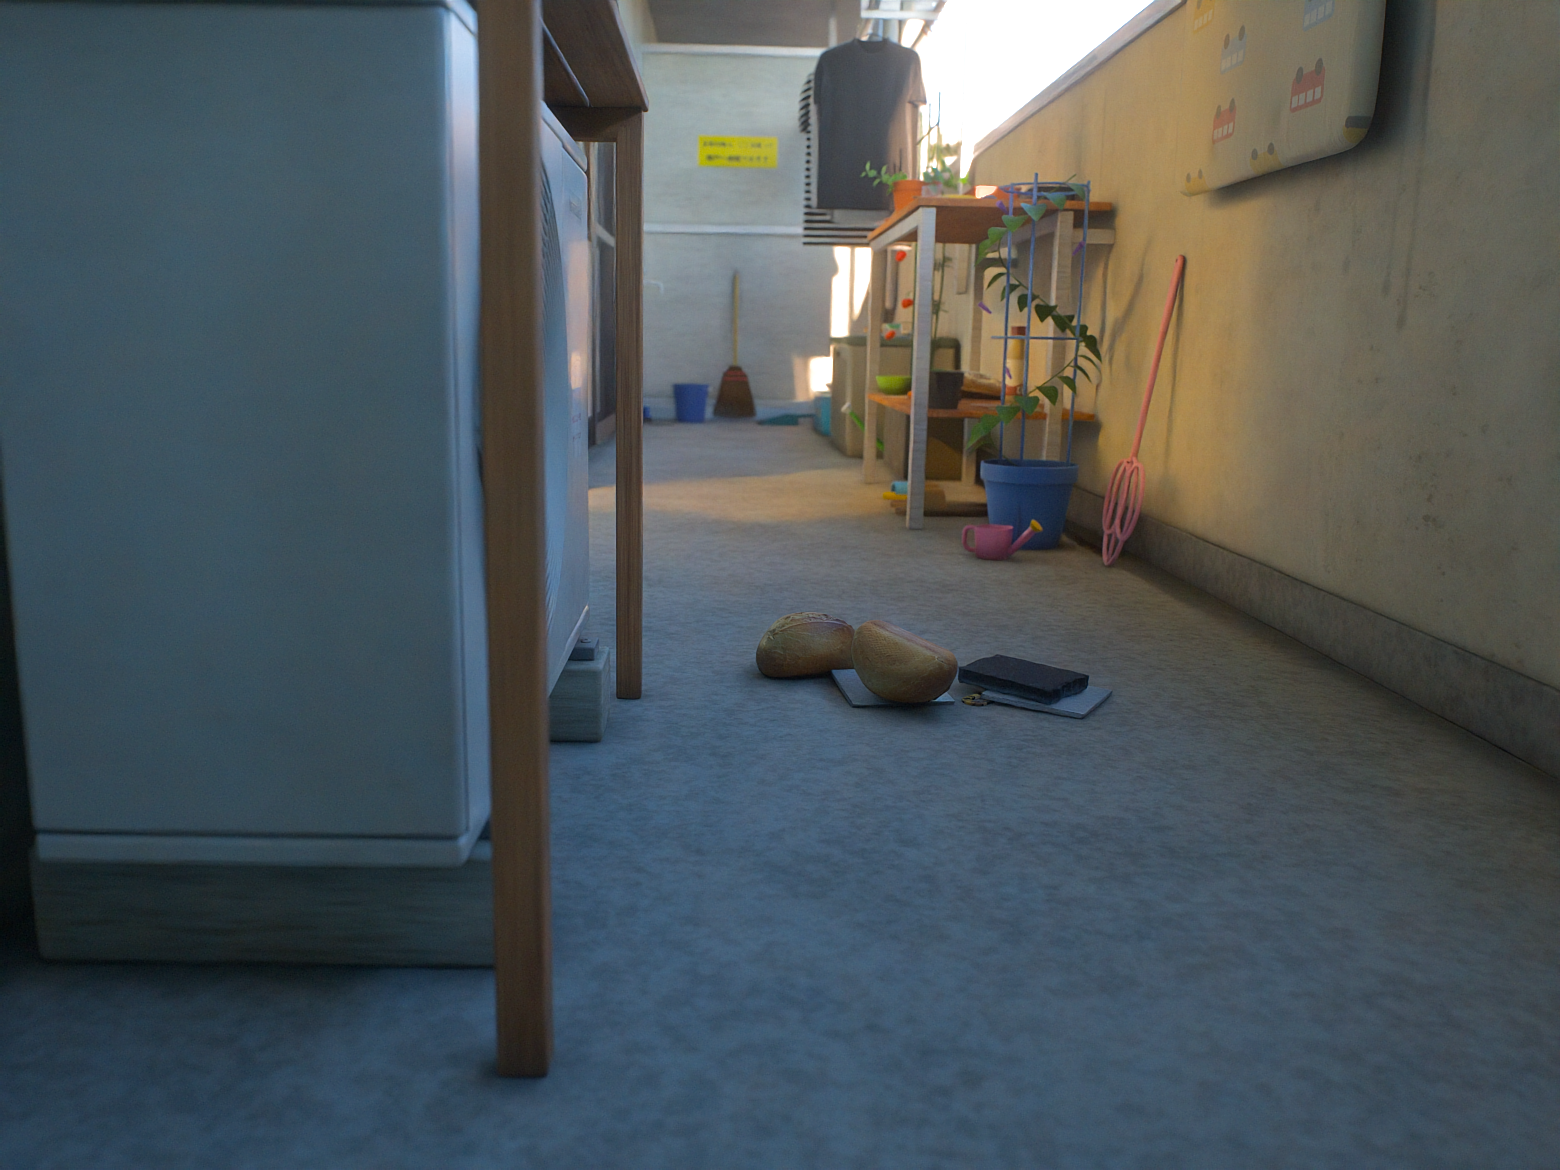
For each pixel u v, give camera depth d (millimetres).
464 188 752
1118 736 1413
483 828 868
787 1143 680
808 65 6549
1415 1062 767
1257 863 1067
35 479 731
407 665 758
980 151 4370
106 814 770
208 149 699
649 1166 658
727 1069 749
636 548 1486
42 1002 802
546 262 1050
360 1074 735
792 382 6853
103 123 695
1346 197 1779
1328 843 1113
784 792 1216
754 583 2267
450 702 763
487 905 852
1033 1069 755
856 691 1546
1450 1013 825
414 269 715
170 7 685
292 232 709
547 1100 714
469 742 794
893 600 2142
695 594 2158
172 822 772
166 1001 809
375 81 695
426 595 750
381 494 738
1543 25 1338
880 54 4543
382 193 707
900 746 1363
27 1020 781
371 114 699
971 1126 698
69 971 843
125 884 842
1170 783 1262
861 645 1509
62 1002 803
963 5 4434
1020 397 2614
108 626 748
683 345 6799
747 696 1544
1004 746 1370
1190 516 2375
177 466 732
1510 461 1394
